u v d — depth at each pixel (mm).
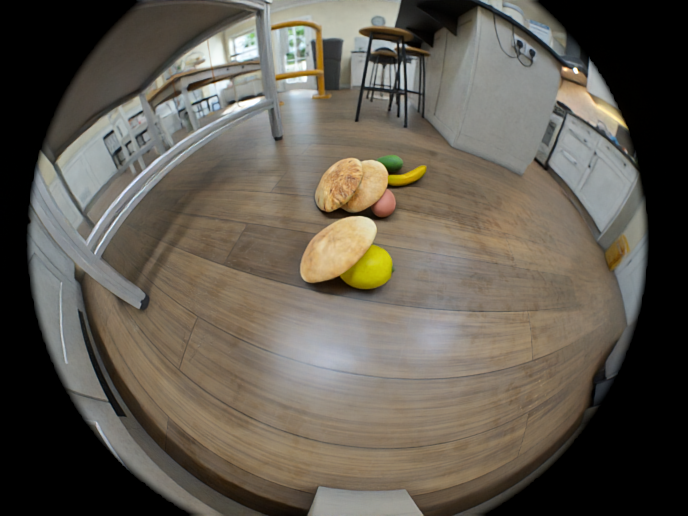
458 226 395
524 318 223
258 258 342
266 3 210
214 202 468
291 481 80
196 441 92
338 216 413
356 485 79
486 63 334
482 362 194
